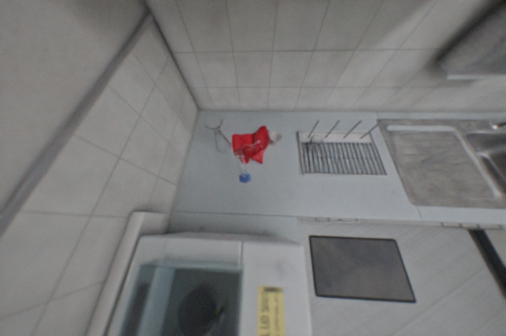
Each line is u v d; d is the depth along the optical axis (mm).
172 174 577
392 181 613
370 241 1295
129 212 387
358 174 617
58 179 247
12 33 202
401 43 491
